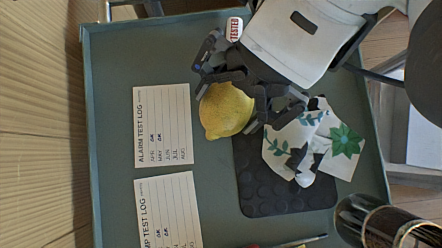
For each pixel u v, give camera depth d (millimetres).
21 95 333
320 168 431
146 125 443
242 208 424
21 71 338
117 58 461
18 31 342
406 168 1111
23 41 349
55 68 414
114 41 465
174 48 463
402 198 1239
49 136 383
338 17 207
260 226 423
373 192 429
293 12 205
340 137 434
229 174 434
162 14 950
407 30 1348
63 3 462
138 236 422
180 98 449
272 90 317
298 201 426
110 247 420
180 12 1365
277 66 200
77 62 486
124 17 809
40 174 350
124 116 447
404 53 999
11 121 312
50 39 410
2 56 310
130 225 424
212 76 343
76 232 416
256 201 426
